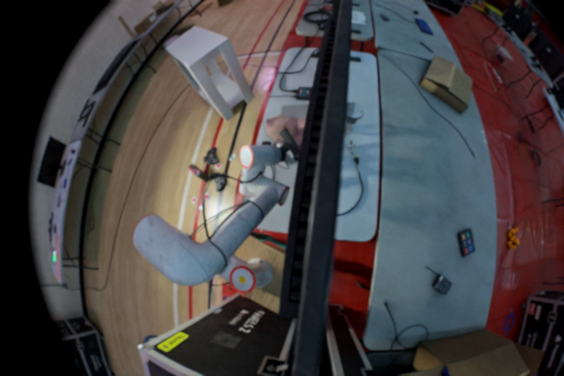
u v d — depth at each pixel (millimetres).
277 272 919
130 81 1965
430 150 905
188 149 1723
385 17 1158
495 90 1928
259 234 1228
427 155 899
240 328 772
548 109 2011
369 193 862
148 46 1988
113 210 1602
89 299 1325
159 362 341
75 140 1038
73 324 776
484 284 765
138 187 1653
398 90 982
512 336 1267
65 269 1022
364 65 1022
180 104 1858
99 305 1328
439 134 926
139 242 331
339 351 711
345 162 890
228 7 2433
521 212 1572
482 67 2051
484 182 873
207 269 369
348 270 1501
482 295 753
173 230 381
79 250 1386
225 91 1751
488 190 864
